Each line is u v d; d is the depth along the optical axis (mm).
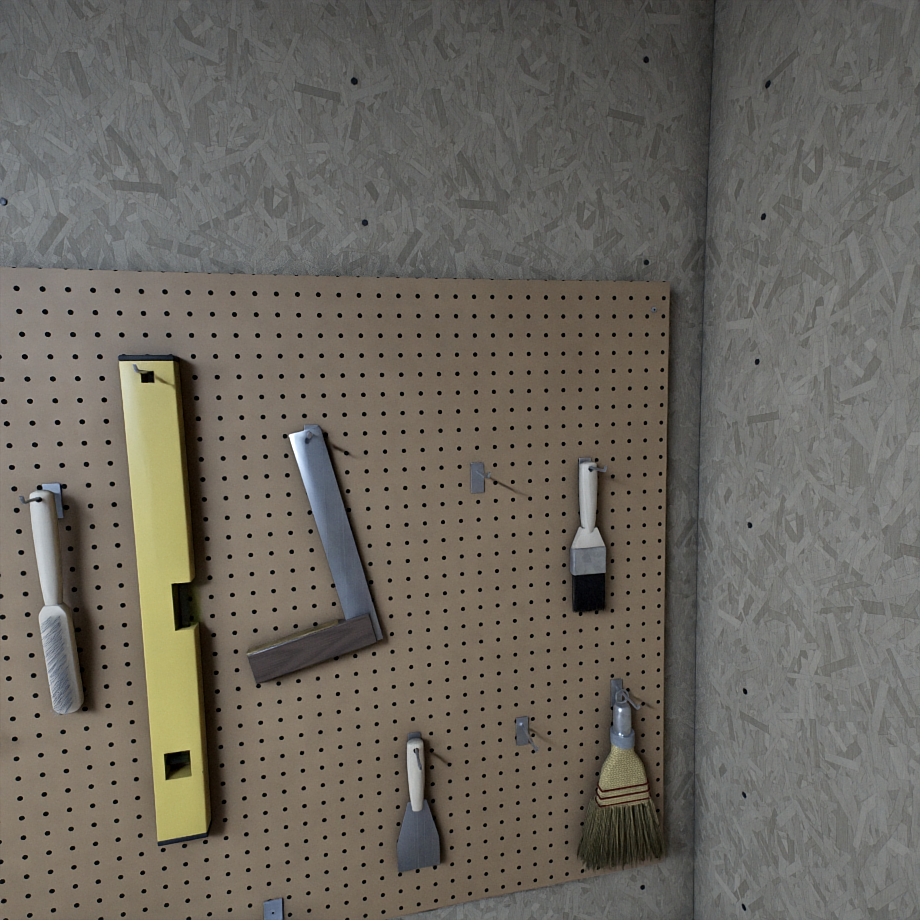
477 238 778
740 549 801
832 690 664
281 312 714
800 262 679
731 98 784
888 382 580
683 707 922
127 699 725
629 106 802
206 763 744
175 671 708
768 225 726
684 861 952
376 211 747
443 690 810
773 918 783
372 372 744
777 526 732
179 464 684
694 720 930
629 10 788
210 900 773
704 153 831
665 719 917
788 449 708
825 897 695
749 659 796
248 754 763
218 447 715
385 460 759
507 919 896
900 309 565
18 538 682
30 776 712
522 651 829
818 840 699
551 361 792
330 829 797
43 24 656
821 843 695
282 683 763
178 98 689
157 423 675
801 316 680
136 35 675
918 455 554
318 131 724
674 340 853
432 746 815
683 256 841
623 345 811
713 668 874
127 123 681
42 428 675
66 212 678
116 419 689
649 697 880
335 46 718
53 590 668
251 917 787
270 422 725
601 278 819
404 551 778
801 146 673
